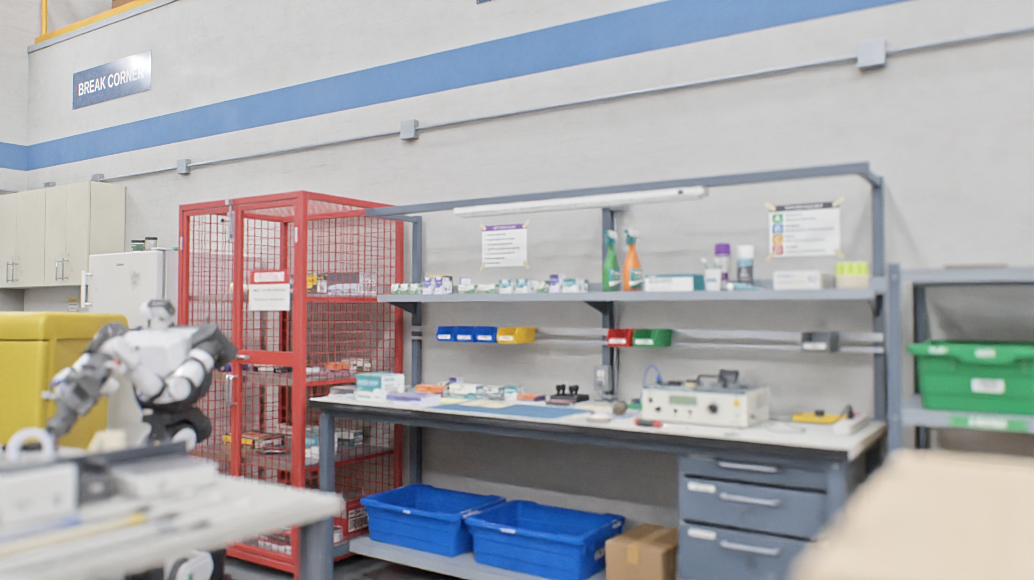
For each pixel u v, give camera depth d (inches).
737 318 134.71
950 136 117.77
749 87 134.55
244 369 176.06
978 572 25.13
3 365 149.79
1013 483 38.17
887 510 32.91
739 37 135.71
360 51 185.42
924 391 97.66
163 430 119.69
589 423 116.25
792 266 129.90
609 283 135.42
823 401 126.73
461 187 168.02
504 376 160.78
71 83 256.79
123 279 183.09
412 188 175.57
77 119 254.23
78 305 250.93
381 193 180.67
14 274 251.37
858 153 124.75
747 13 135.01
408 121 174.34
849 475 109.23
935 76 119.06
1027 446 111.57
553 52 156.18
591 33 151.58
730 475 106.78
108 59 245.02
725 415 112.37
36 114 268.87
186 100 222.39
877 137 123.29
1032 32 112.45
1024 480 38.85
